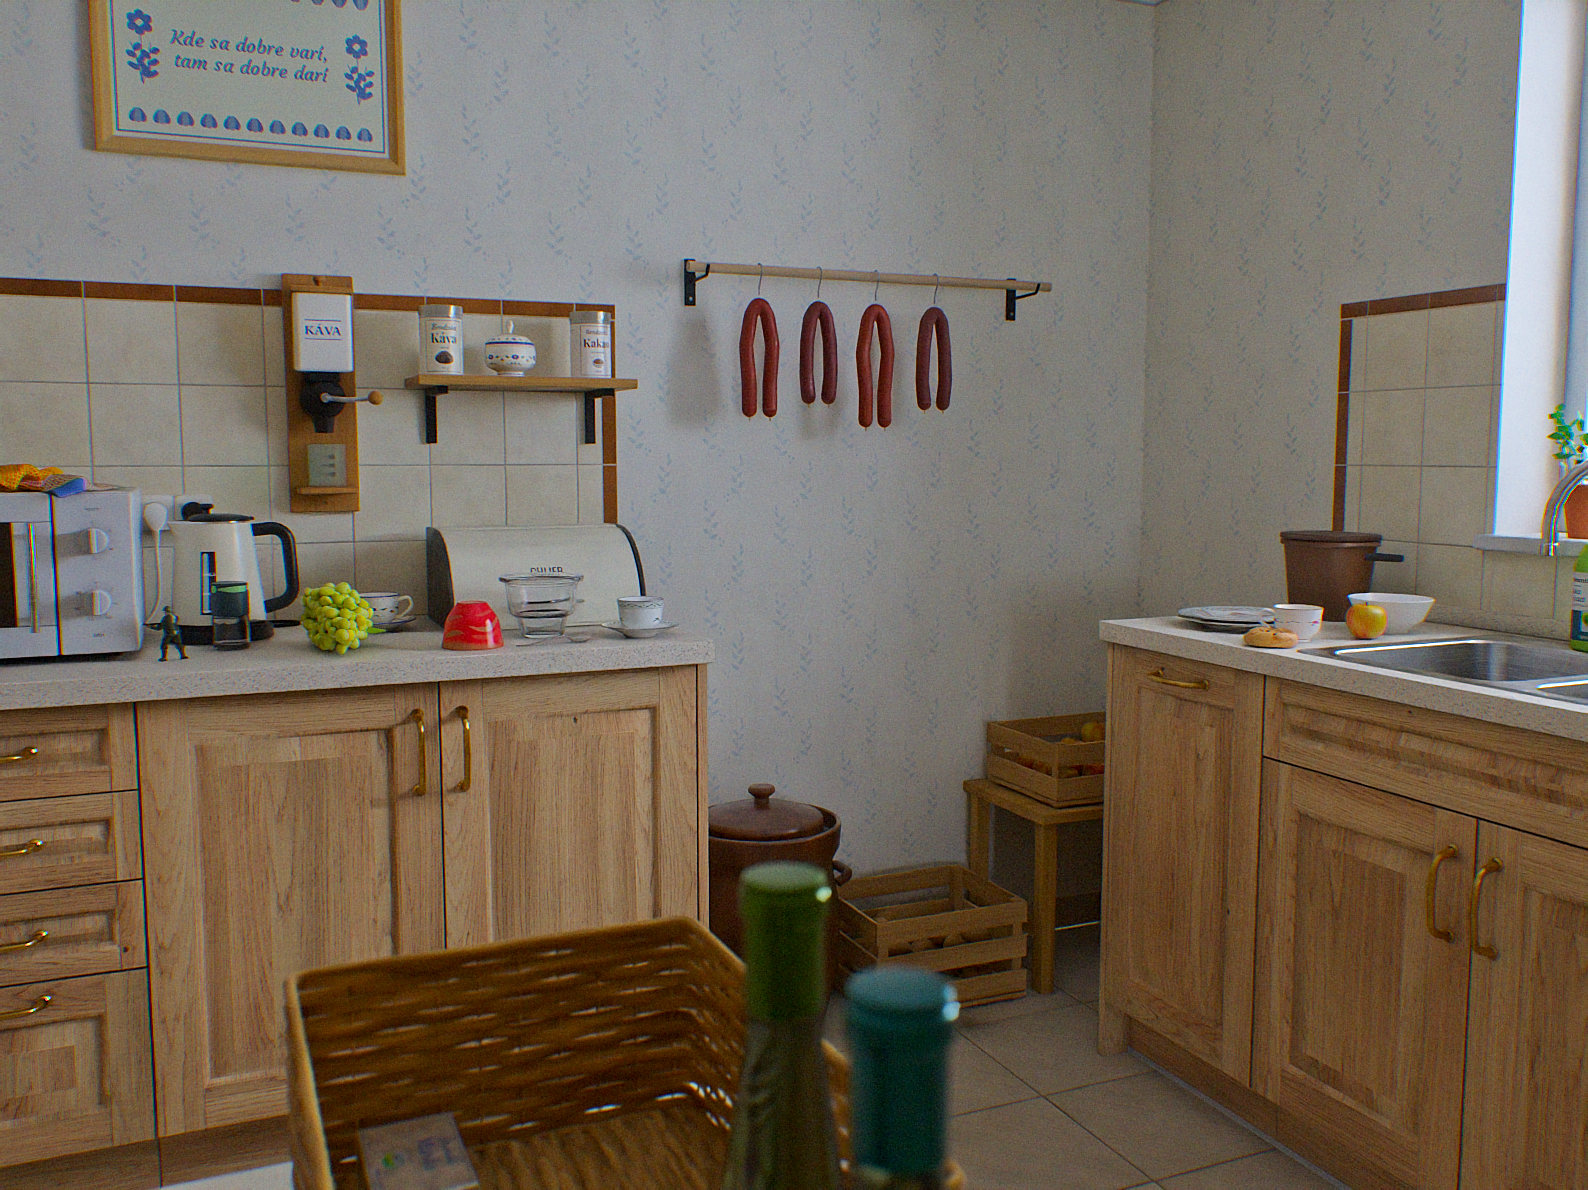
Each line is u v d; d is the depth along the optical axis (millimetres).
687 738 2448
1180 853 2530
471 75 2733
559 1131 964
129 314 2519
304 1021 885
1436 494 2667
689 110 2922
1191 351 3306
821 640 3171
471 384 2596
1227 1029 2430
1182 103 3299
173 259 2548
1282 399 3036
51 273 2470
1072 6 3282
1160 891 2588
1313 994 2236
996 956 3033
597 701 2373
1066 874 3522
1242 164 3120
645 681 2405
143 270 2529
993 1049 2815
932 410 3232
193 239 2558
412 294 2727
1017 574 3373
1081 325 3380
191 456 2584
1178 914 2542
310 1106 699
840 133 3069
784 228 3036
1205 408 3269
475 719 2289
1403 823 2051
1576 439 2571
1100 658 3500
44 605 2123
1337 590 2664
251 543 2421
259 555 2649
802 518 3122
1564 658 2276
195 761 2125
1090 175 3349
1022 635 3397
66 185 2466
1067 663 3460
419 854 2273
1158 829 2586
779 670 3135
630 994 976
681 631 2533
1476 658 2400
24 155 2435
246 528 2409
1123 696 2666
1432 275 2656
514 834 2337
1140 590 3525
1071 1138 2451
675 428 2978
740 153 2978
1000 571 3352
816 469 3124
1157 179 3395
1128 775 2662
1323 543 2657
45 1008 2066
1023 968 3071
